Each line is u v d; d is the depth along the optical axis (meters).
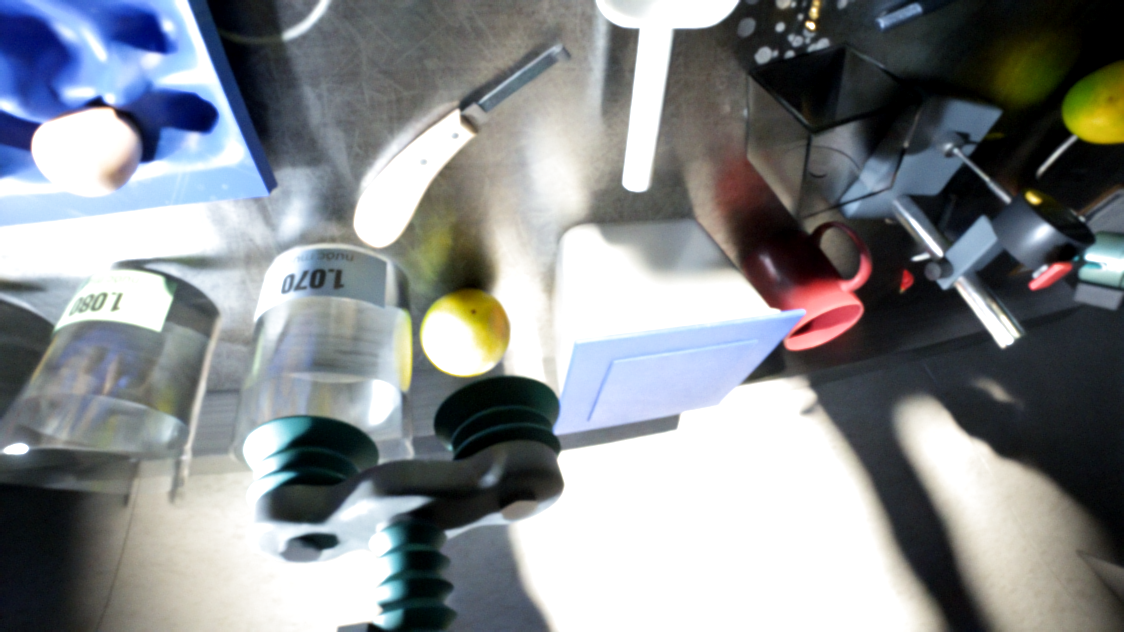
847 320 0.405
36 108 0.156
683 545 0.459
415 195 0.275
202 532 0.399
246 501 0.429
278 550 0.079
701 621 0.408
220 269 0.304
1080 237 0.226
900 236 0.470
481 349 0.342
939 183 0.365
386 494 0.080
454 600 0.401
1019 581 0.439
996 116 0.303
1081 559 0.461
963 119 0.300
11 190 0.184
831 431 0.566
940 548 0.465
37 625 0.323
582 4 0.214
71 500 0.388
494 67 0.233
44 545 0.359
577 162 0.300
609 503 0.482
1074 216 0.244
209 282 0.311
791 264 0.394
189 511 0.409
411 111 0.244
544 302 0.430
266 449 0.092
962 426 0.588
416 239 0.327
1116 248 0.293
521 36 0.222
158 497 0.411
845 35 0.250
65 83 0.159
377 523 0.084
